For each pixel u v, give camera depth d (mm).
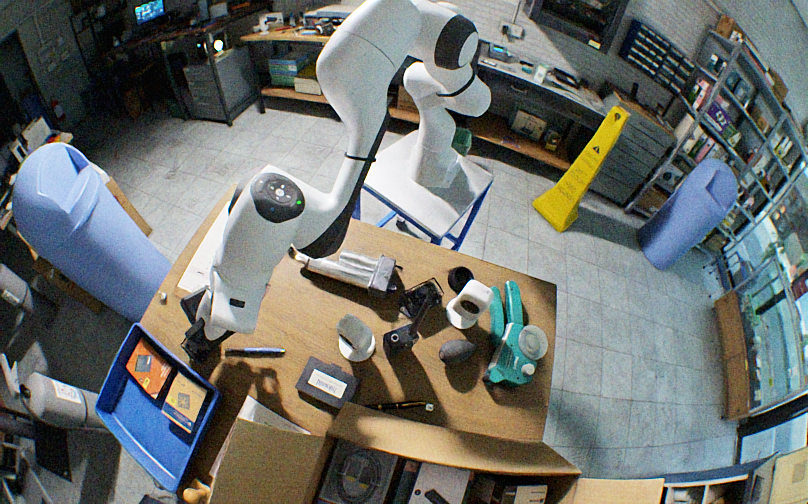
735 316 1119
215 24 1420
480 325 604
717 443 754
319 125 2178
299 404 483
